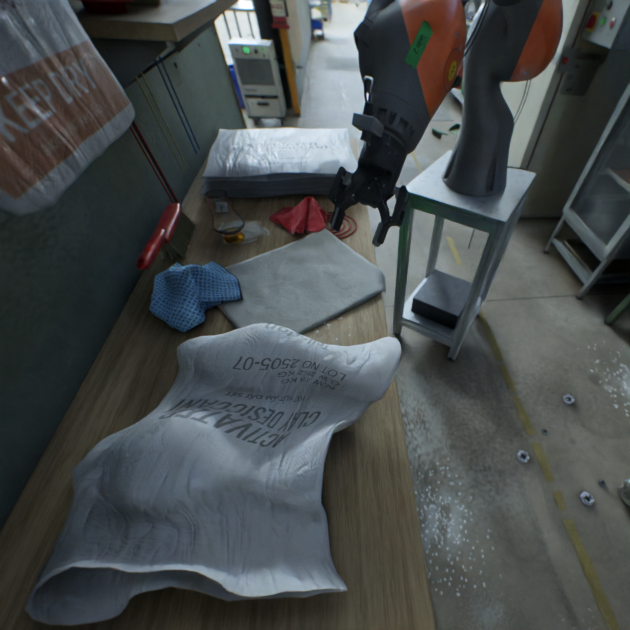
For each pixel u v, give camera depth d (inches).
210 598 13.80
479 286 45.02
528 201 93.67
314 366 17.86
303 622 13.49
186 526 14.94
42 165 10.77
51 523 15.17
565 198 94.59
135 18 17.95
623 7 53.89
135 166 26.85
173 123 33.57
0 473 15.14
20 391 16.33
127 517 15.01
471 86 33.26
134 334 22.49
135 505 14.31
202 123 40.65
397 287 53.79
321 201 35.65
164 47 19.87
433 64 16.89
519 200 39.87
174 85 34.44
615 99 74.39
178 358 18.88
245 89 122.11
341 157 35.99
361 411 18.85
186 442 15.03
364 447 18.37
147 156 26.17
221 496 15.07
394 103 17.38
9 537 14.73
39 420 17.16
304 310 24.75
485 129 35.05
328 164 34.74
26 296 17.03
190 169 36.44
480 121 34.75
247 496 15.50
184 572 13.64
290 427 17.86
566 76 69.15
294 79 133.21
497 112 34.33
